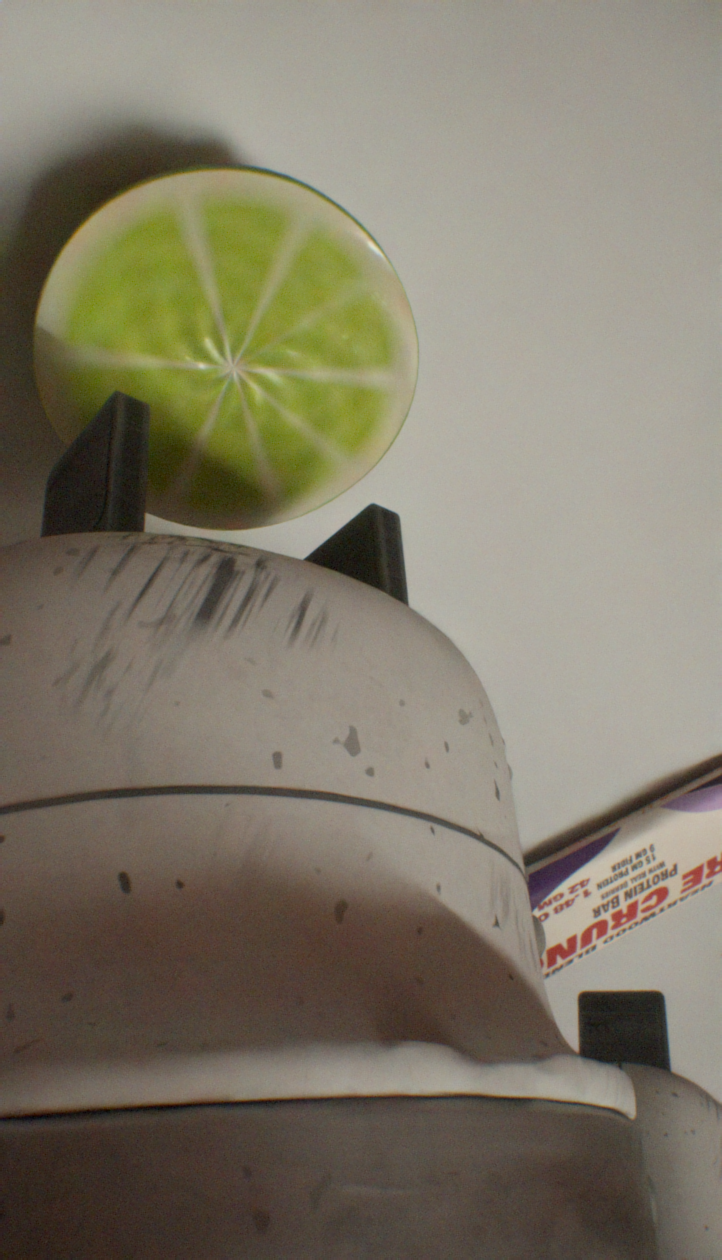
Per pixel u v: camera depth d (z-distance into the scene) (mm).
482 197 188
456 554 226
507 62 178
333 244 144
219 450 160
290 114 167
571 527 237
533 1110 79
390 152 177
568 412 220
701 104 198
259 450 161
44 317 143
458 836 107
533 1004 106
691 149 202
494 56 176
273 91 164
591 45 183
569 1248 75
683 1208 200
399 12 166
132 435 124
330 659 106
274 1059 72
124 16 149
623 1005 252
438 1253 69
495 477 220
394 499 212
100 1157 69
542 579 241
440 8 168
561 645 254
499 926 107
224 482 163
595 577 248
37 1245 66
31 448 175
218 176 136
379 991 90
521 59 178
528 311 204
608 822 298
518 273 199
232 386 154
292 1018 83
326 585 112
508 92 180
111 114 155
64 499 131
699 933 351
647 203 204
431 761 109
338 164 174
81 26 147
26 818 89
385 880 97
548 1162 78
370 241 144
